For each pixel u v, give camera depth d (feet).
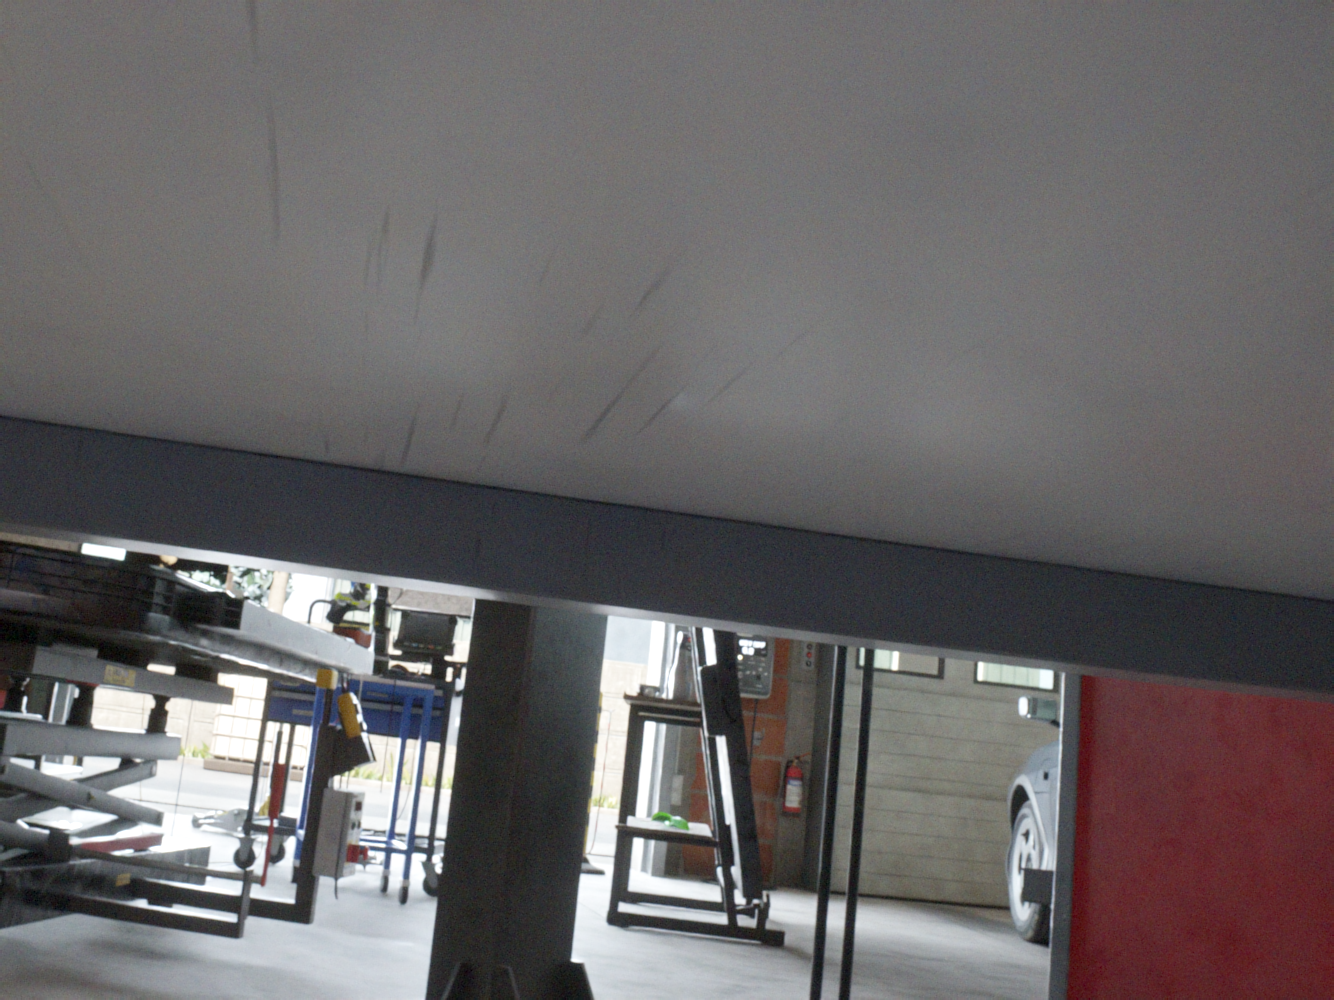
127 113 0.822
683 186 0.831
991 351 1.057
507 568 1.799
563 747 9.051
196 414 1.616
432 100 0.760
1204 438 1.217
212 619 10.623
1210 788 6.425
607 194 0.856
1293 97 0.641
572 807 9.098
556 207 0.886
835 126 0.732
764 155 0.777
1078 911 7.031
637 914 17.824
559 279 1.017
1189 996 6.271
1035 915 20.781
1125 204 0.778
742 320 1.058
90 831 12.318
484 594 1.855
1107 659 1.875
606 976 13.353
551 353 1.203
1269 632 1.915
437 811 18.896
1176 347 0.997
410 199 0.902
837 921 21.803
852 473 1.511
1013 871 22.389
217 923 10.732
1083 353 1.036
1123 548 1.743
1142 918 6.634
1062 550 1.802
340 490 1.794
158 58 0.747
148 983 10.115
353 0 0.665
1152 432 1.218
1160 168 0.730
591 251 0.954
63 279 1.161
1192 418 1.163
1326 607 1.935
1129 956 6.655
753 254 0.924
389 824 18.630
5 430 1.756
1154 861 6.643
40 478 1.749
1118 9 0.592
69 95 0.806
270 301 1.153
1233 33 0.597
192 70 0.757
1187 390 1.091
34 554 9.832
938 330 1.026
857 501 1.650
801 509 1.736
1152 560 1.799
